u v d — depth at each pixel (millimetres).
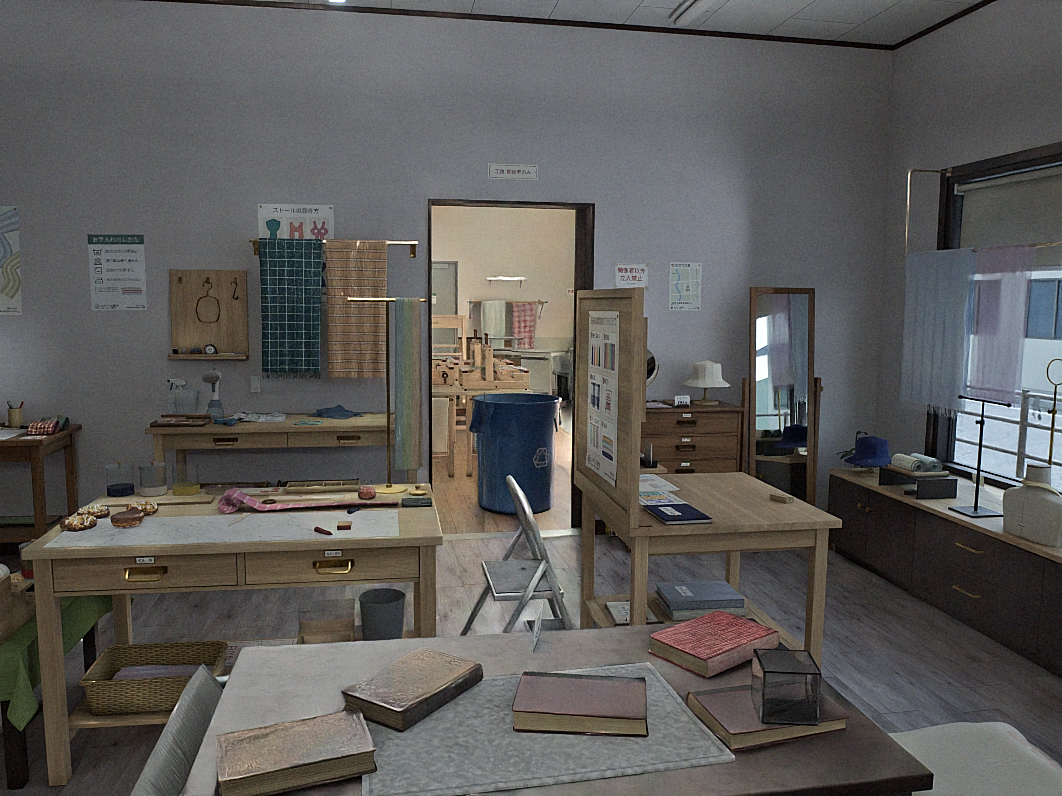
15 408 4533
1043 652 3236
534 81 4874
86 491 4693
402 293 4877
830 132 5222
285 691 1274
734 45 5055
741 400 5314
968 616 3670
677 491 3164
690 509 2830
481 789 1015
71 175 4501
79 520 2528
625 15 4764
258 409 4808
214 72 4569
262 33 4590
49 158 4472
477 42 4794
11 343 4540
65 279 4553
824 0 4471
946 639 3607
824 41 5138
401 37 4719
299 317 4643
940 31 4778
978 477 3808
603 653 1428
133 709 2542
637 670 1353
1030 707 2984
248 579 2470
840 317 5370
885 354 5375
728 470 4906
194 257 4657
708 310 5211
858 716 1210
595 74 4930
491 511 5754
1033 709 2969
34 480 4134
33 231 4498
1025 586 3332
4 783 2444
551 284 12502
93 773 2512
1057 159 3946
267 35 4595
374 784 1022
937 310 4399
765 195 5193
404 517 2744
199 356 4616
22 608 2537
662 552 2701
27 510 4649
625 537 2806
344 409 4732
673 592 3288
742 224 5188
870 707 2990
